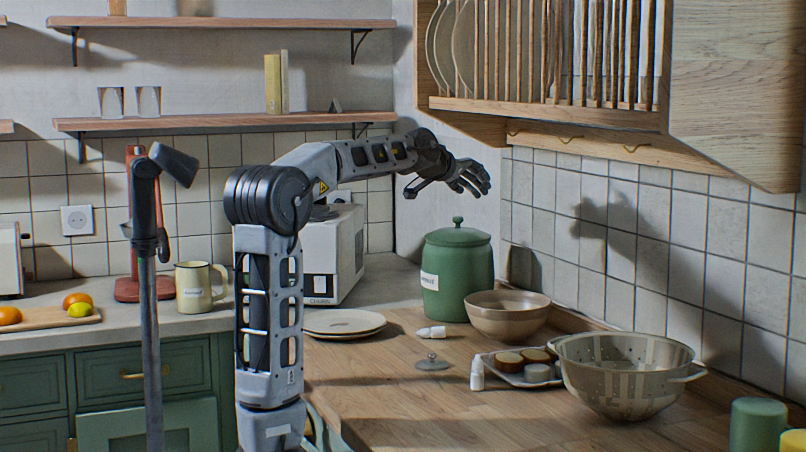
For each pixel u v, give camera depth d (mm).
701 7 1403
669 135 1418
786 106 1490
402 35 3004
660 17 1836
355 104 3068
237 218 1552
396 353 2026
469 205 2650
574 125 2091
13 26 2662
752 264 1645
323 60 3008
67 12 2709
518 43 1877
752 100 1463
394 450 1519
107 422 2327
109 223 2813
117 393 2354
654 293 1895
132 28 2715
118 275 2840
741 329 1674
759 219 1615
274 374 1547
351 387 1815
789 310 1572
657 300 1887
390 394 1776
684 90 1414
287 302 1580
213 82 2890
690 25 1401
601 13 1617
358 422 1639
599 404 1599
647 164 1851
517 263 2398
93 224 2797
